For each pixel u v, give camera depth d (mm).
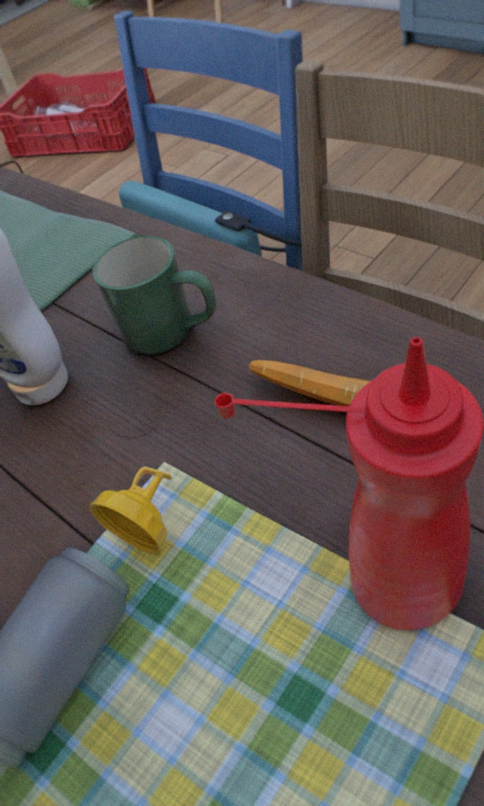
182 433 570
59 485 556
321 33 3078
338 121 713
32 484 561
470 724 374
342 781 366
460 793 349
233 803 368
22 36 3999
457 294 1691
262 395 583
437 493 297
